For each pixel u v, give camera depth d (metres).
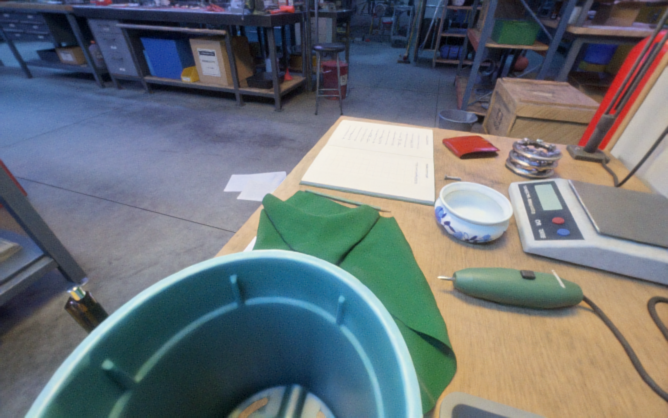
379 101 3.499
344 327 0.187
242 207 1.712
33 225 1.027
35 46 6.194
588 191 0.447
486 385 0.269
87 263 1.337
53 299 1.179
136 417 0.159
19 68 4.496
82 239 1.465
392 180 0.544
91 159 2.152
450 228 0.418
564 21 2.196
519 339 0.306
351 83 4.186
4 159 2.123
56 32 3.510
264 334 0.222
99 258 1.364
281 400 0.254
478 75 3.725
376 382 0.161
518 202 0.477
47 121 2.744
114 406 0.148
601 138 0.631
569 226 0.400
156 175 1.987
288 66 3.977
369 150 0.657
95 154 2.219
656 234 0.367
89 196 1.769
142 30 3.323
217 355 0.210
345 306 0.178
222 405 0.235
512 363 0.286
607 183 0.574
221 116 2.957
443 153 0.668
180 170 2.049
